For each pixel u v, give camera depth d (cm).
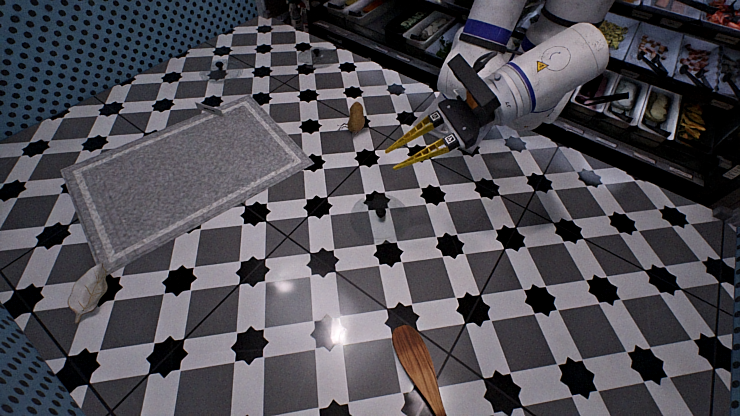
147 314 70.4
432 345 68.7
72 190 88.4
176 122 106.1
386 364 66.3
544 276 78.8
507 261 80.8
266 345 67.6
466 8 180.3
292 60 129.4
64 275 74.8
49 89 101.6
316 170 96.1
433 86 200.9
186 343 67.3
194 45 132.2
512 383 65.0
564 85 54.5
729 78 148.7
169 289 73.8
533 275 78.9
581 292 76.8
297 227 84.5
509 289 76.6
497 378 65.5
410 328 70.0
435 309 73.2
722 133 160.8
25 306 70.5
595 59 52.6
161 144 99.6
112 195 87.9
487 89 50.3
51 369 63.7
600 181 97.4
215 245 80.6
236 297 73.2
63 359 64.8
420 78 202.6
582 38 52.3
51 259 77.0
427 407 62.1
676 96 179.8
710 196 159.5
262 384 63.4
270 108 111.8
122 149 97.8
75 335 67.4
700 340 71.2
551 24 73.3
